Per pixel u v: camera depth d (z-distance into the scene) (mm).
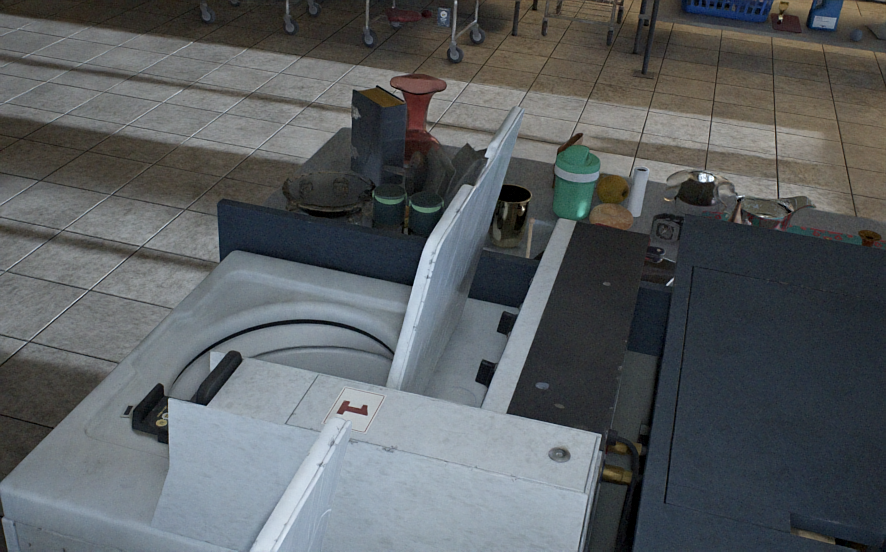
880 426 1100
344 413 1048
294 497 687
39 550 1237
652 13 5480
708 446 1049
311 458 722
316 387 1086
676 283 1347
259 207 1730
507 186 1848
